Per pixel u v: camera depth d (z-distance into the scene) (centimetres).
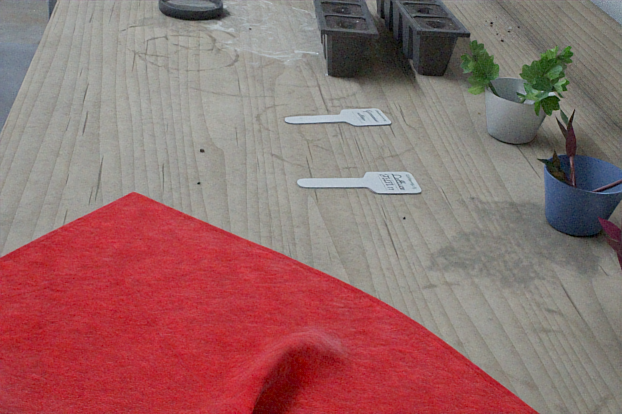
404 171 84.0
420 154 87.6
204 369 56.4
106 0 119.6
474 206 79.4
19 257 65.1
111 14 114.8
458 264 70.7
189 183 77.8
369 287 66.6
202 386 54.7
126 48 104.8
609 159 91.0
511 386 58.3
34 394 52.4
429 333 62.0
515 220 77.9
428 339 61.4
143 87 95.2
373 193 79.6
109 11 115.8
